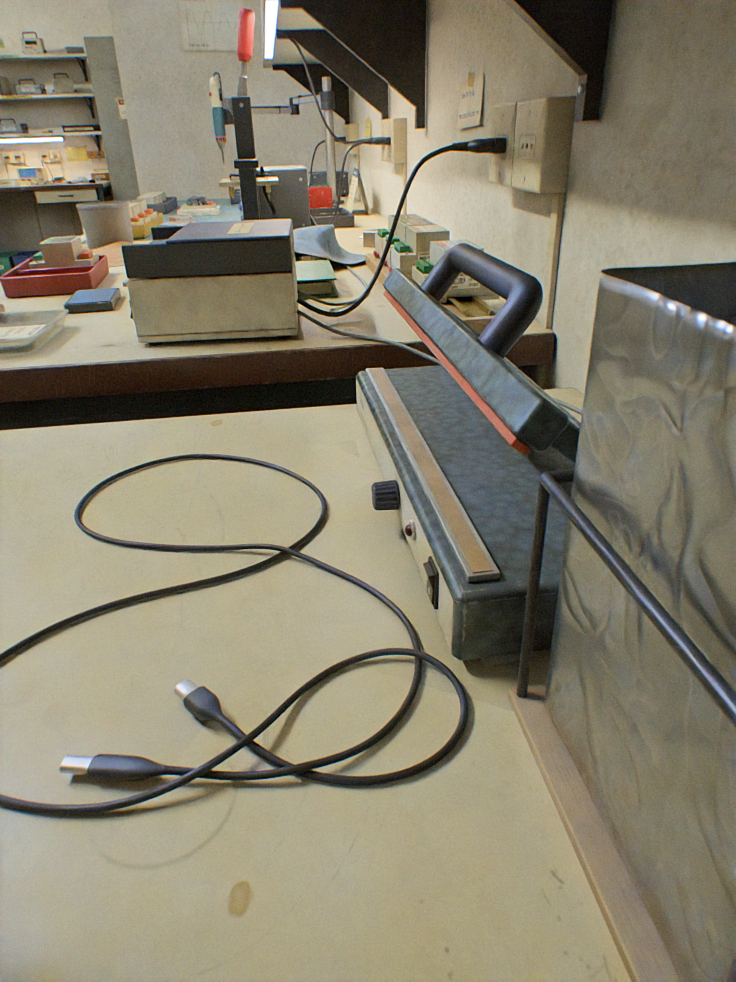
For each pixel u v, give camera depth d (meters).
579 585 0.249
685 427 0.173
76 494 0.507
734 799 0.166
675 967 0.203
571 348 0.690
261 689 0.323
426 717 0.304
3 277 0.960
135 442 0.591
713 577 0.168
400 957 0.216
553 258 0.700
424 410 0.512
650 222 0.526
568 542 0.253
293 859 0.247
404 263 0.899
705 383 0.162
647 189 0.527
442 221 1.166
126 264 0.673
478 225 0.965
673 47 0.478
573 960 0.214
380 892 0.235
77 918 0.230
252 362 0.691
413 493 0.399
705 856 0.181
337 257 1.145
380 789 0.272
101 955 0.219
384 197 1.733
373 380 0.566
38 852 0.252
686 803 0.189
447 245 0.775
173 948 0.221
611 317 0.206
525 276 0.352
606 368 0.212
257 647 0.349
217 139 2.083
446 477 0.412
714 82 0.438
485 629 0.317
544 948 0.217
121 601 0.382
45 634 0.361
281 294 0.699
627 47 0.537
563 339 0.708
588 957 0.215
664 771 0.199
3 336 0.744
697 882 0.186
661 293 0.220
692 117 0.464
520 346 0.722
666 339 0.178
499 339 0.349
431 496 0.383
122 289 0.999
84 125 5.453
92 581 0.406
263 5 1.086
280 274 0.690
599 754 0.245
